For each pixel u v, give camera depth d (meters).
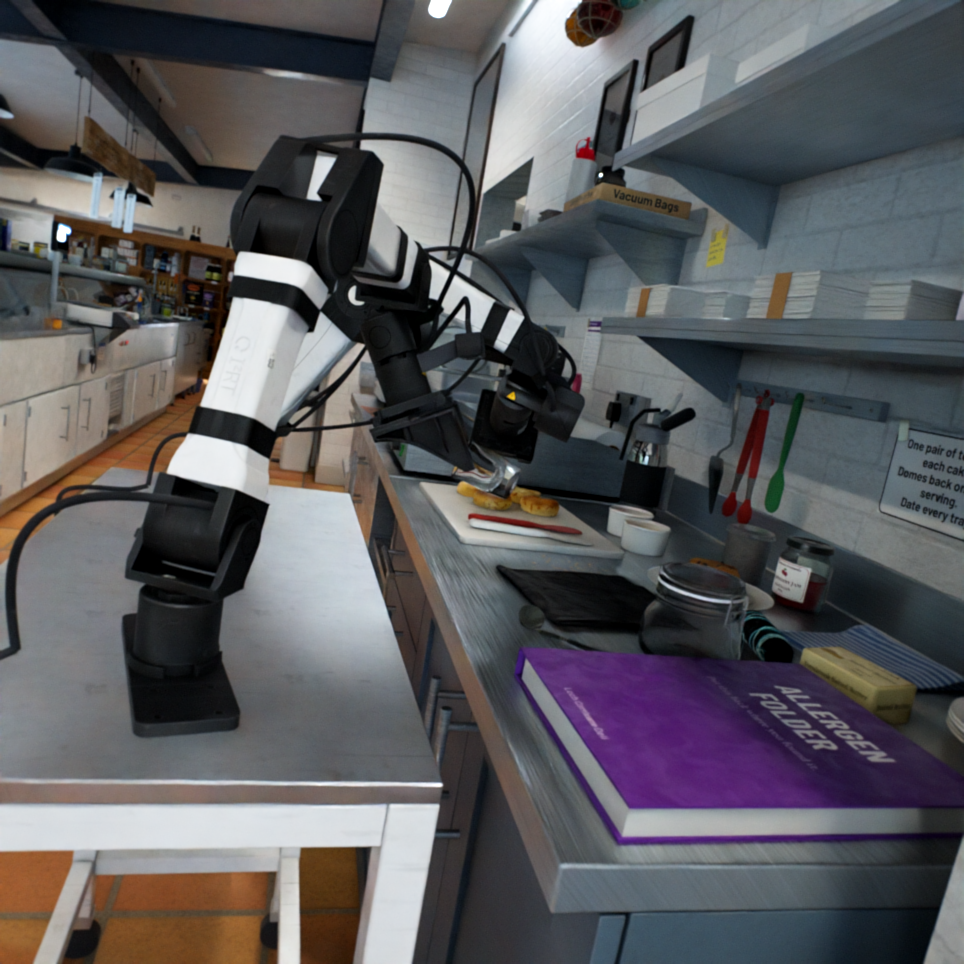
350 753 0.549
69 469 4.715
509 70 4.206
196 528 0.590
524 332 1.050
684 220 1.782
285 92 6.626
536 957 0.609
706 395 1.692
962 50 0.841
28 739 0.500
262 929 1.478
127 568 0.597
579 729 0.590
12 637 0.580
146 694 0.561
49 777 0.466
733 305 1.298
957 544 1.009
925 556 1.057
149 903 1.553
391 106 5.299
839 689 0.794
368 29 5.055
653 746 0.584
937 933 0.469
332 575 0.921
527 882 0.649
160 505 0.598
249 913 1.575
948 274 1.081
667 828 0.519
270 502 1.213
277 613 0.777
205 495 0.611
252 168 10.277
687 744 0.596
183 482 0.613
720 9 1.860
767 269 1.522
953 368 1.052
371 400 3.167
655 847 0.510
